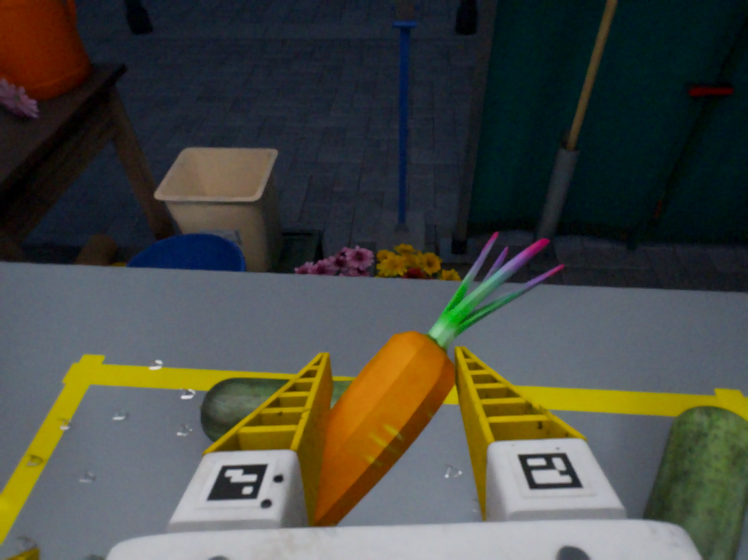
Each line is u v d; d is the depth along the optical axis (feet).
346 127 8.301
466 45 10.623
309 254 4.643
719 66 4.406
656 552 0.282
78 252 5.040
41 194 3.180
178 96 9.237
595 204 5.656
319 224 6.507
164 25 11.919
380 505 1.197
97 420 1.375
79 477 1.263
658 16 4.205
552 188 5.037
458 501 1.199
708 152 5.047
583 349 1.501
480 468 0.448
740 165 5.121
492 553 0.286
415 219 5.796
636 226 5.792
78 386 1.452
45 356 1.533
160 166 7.572
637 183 5.376
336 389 1.232
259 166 4.187
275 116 8.601
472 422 0.485
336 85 9.397
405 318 1.604
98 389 1.445
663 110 4.781
